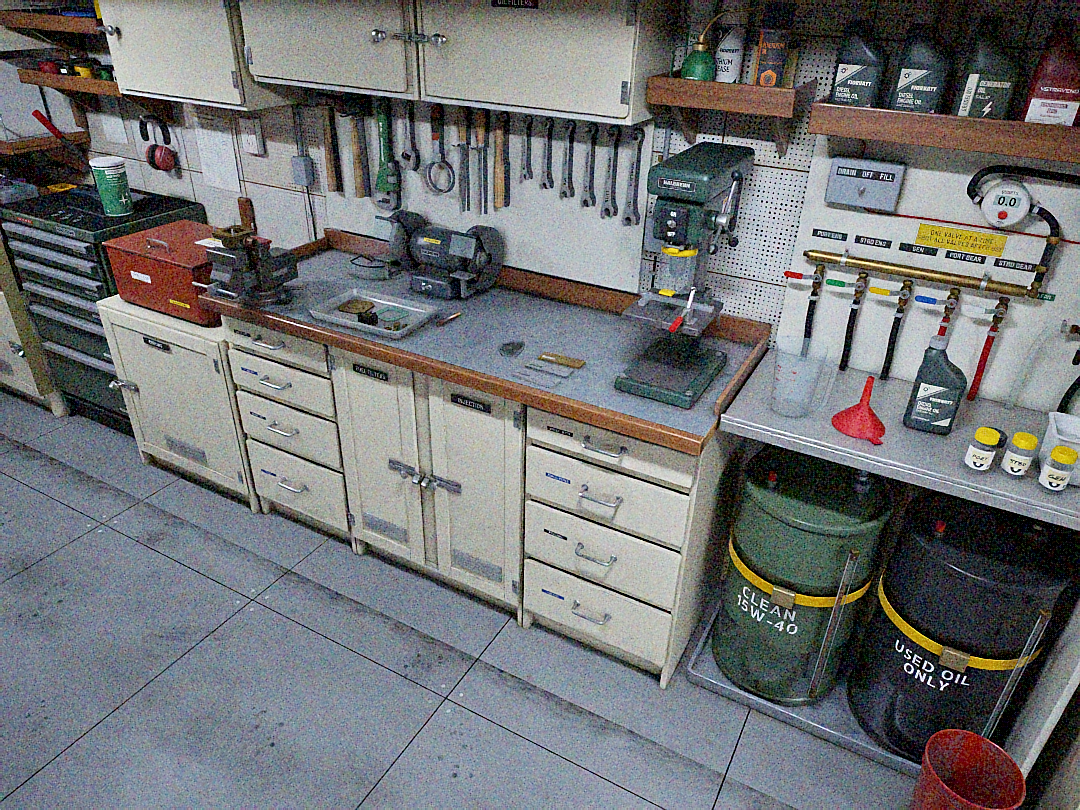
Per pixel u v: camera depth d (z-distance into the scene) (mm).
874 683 2032
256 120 2699
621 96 1769
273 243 2961
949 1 1591
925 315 1889
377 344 2090
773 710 2117
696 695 2193
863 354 2006
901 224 1827
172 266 2512
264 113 2693
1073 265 1693
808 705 2163
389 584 2554
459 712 2122
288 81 2255
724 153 1751
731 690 2162
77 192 3068
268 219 2917
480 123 2209
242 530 2777
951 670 1835
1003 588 1678
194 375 2631
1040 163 1642
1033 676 1931
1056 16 1541
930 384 1703
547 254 2331
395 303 2325
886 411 1839
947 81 1530
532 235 2328
